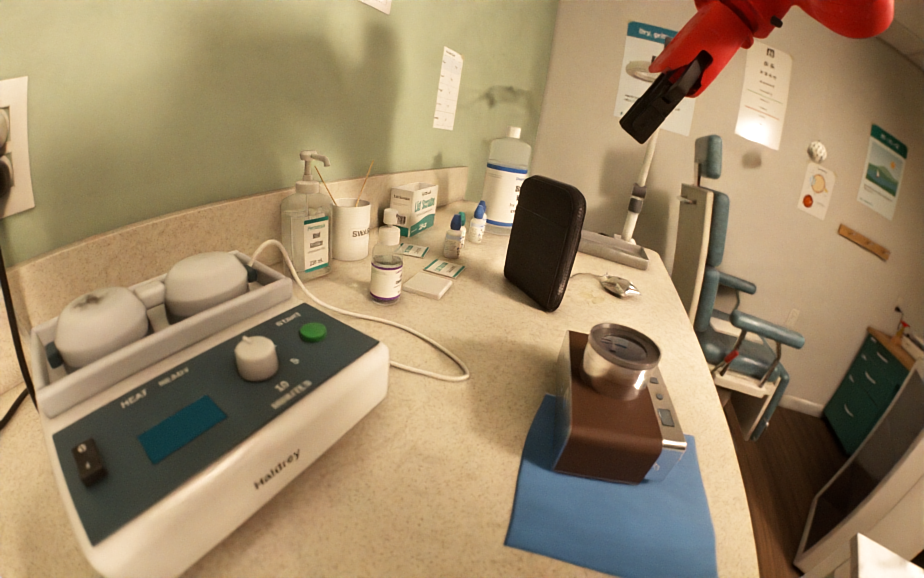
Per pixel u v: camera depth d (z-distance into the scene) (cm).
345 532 15.2
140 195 24.9
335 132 49.2
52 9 8.7
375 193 61.0
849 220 110.8
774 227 136.3
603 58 147.6
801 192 122.7
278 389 16.4
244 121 34.0
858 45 73.0
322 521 15.5
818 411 144.0
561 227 38.5
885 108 76.6
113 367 12.6
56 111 13.6
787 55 101.1
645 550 15.1
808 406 147.4
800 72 100.9
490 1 78.8
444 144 84.1
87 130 17.3
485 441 23.1
